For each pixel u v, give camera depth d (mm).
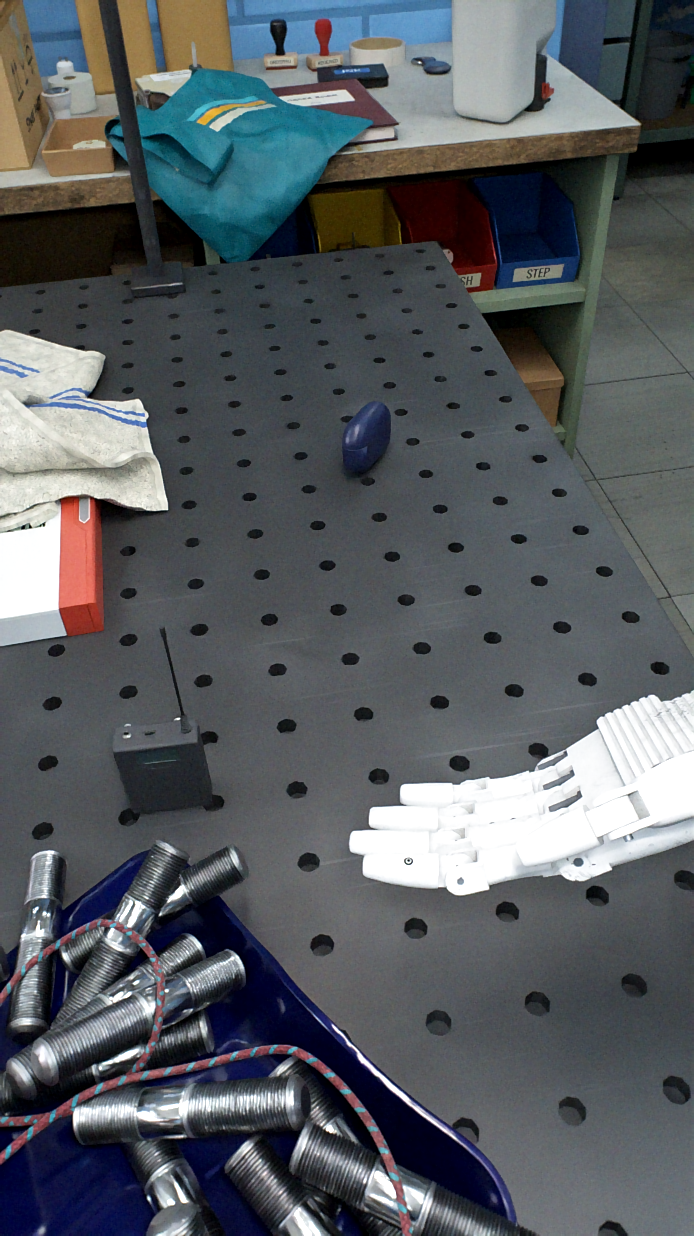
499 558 712
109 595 698
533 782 414
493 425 846
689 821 343
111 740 597
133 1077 405
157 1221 332
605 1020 457
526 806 395
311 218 1412
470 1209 347
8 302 1071
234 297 1058
